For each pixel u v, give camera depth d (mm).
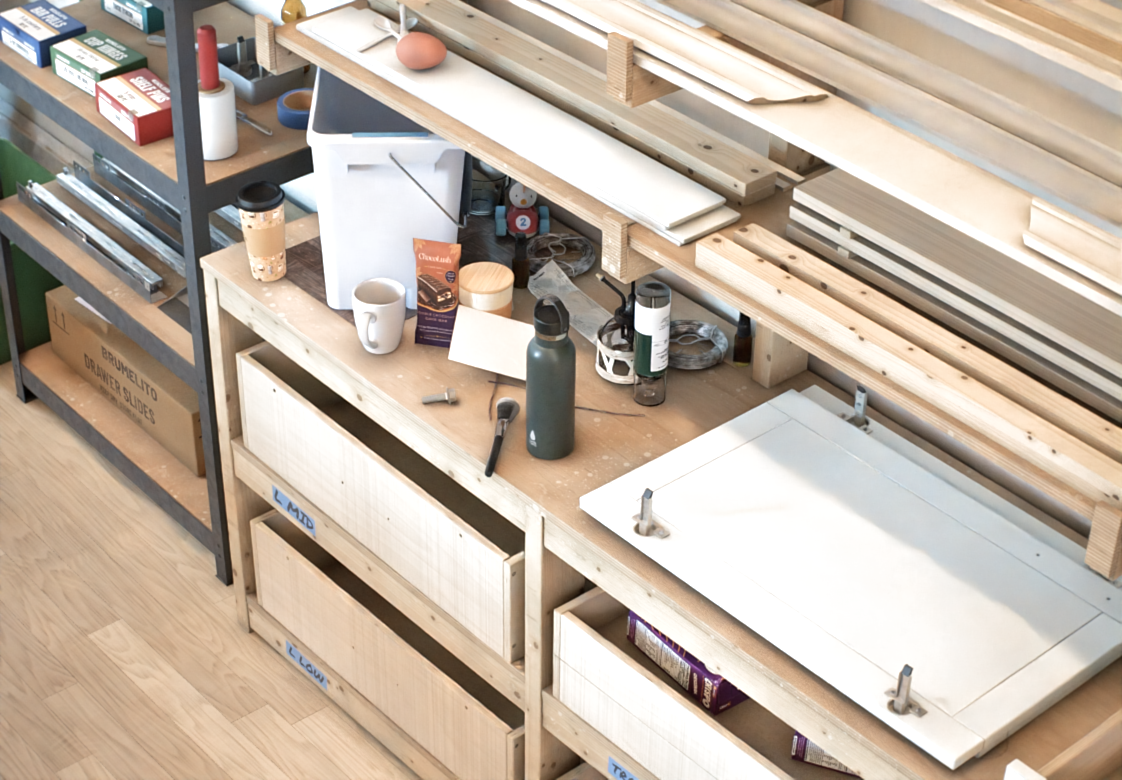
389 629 3750
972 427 2656
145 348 4186
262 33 3563
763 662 2893
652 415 3357
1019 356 2743
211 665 4111
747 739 3143
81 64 4077
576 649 3265
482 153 3226
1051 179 2619
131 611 4236
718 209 3063
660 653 3248
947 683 2803
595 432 3319
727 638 2932
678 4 3019
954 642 2869
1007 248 2485
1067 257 2435
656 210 3035
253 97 4048
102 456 4655
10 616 4214
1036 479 2581
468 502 3744
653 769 3226
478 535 3377
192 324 3975
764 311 2868
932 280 2822
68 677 4073
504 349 3436
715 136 3255
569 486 3207
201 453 4391
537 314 3149
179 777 3860
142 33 4324
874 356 2747
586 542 3112
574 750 3384
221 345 3801
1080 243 2472
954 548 3034
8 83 4241
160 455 4477
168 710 4005
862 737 2778
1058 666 2829
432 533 3469
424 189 3411
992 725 2736
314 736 3957
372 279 3481
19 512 4489
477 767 3666
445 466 3356
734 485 3150
